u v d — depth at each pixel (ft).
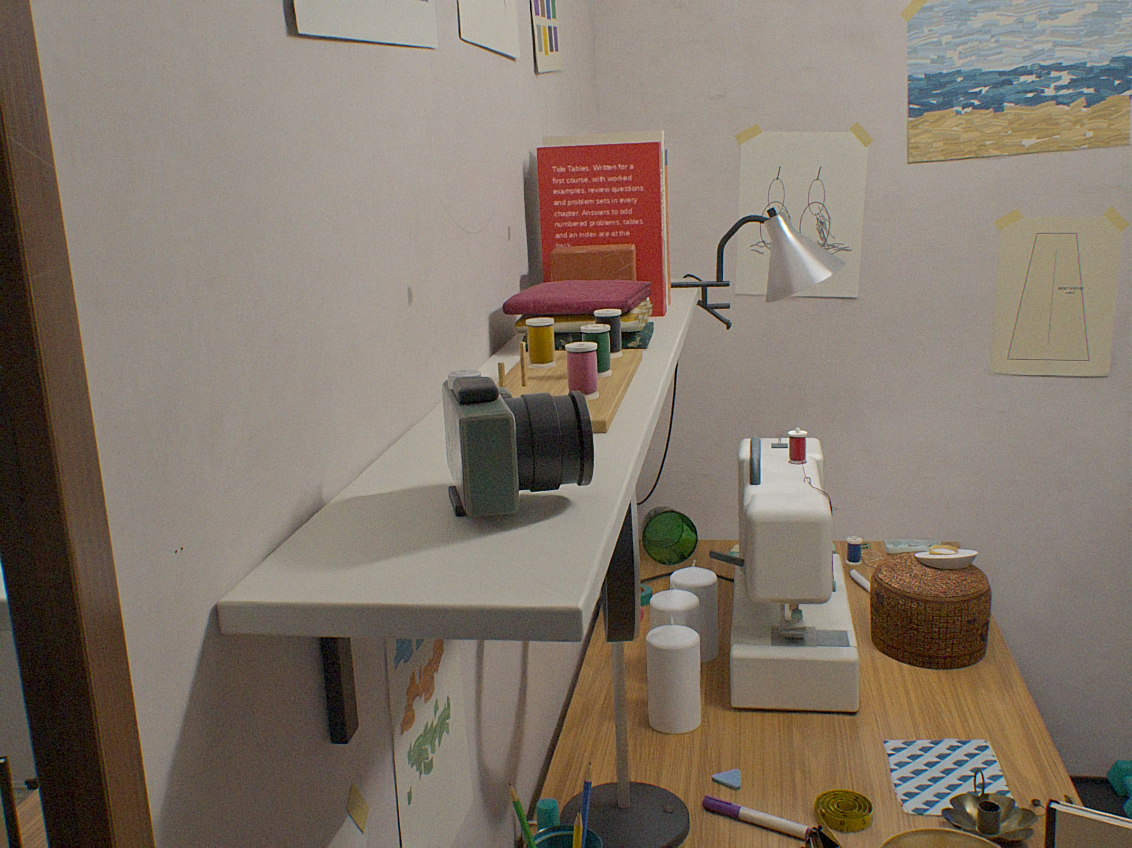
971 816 4.506
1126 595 7.353
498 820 4.364
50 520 1.518
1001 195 6.897
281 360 2.423
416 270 3.375
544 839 3.982
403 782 3.207
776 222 5.577
